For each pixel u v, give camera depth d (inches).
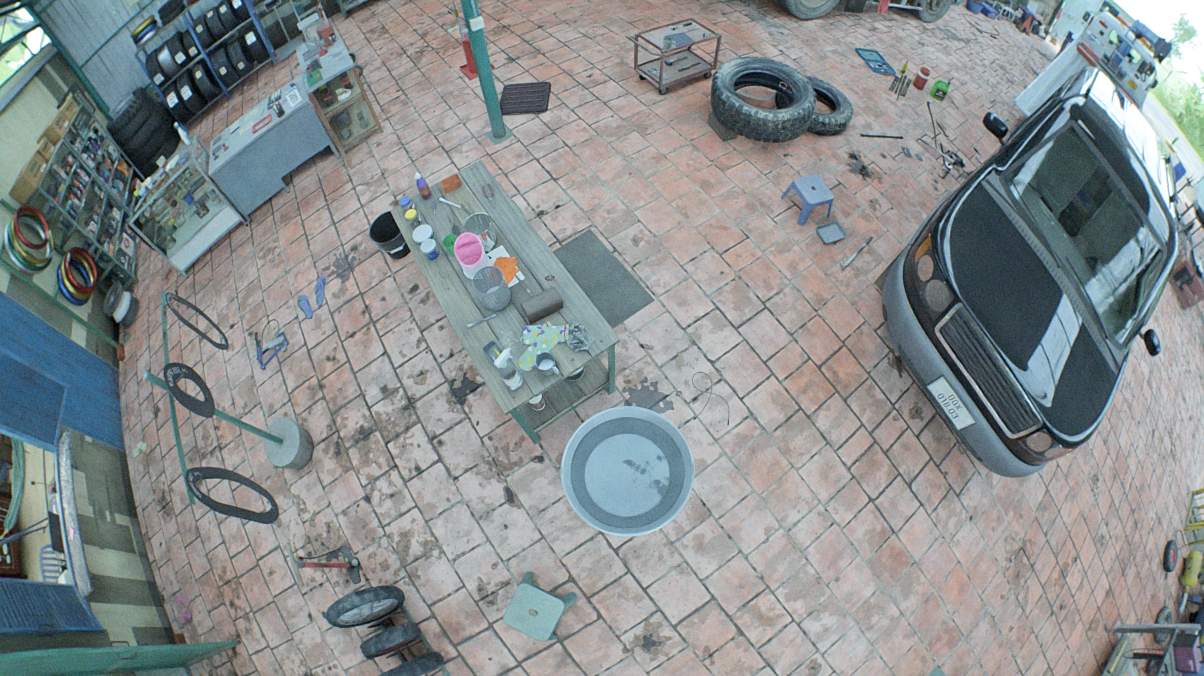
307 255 127.20
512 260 89.07
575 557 95.46
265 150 119.10
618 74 157.29
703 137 143.26
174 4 103.01
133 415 103.95
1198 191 187.30
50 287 72.46
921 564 91.28
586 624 89.45
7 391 40.80
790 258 124.83
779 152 141.39
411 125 148.73
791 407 108.41
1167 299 125.17
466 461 103.63
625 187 134.26
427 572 93.10
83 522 60.21
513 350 82.84
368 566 92.76
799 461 103.20
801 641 86.24
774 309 118.63
